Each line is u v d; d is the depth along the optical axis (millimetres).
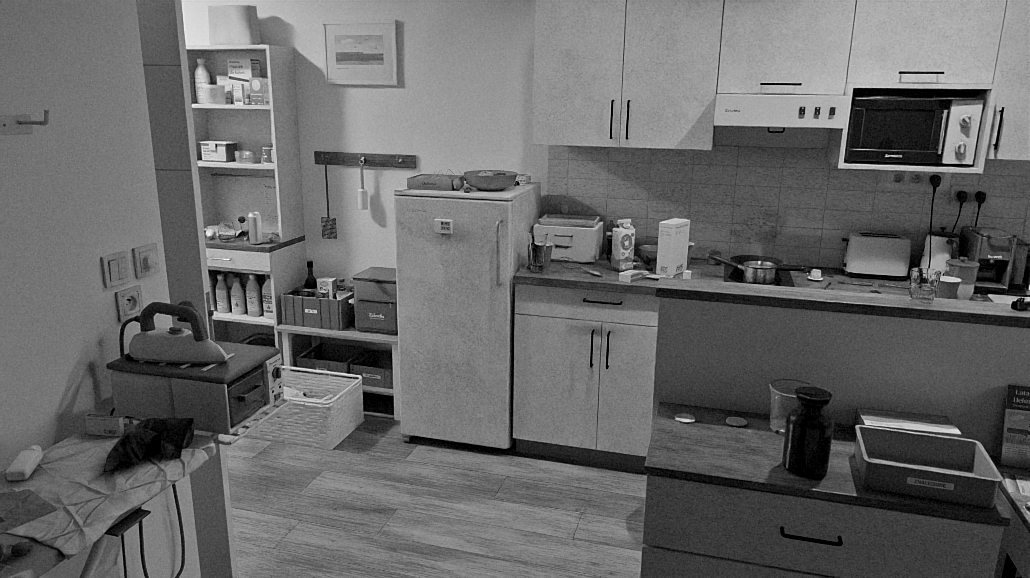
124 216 1932
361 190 4020
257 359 1869
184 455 1664
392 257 4141
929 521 1694
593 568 2743
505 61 3695
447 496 3216
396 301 3840
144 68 2160
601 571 2726
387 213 4083
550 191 3789
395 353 3847
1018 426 1937
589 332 3292
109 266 1883
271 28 4001
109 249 1893
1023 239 3252
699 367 2176
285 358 4048
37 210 1685
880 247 3256
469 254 3340
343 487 3279
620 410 3343
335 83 3953
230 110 4186
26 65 1629
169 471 1593
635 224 3710
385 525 2998
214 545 2571
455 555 2810
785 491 1764
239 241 4064
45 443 1757
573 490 3275
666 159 3590
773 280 3202
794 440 1794
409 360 3563
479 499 3195
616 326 3250
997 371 1954
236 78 4011
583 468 3466
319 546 2856
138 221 1979
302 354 4134
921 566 1725
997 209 3251
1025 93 2844
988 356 1951
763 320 2090
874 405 2064
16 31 1599
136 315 1989
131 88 1918
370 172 4050
